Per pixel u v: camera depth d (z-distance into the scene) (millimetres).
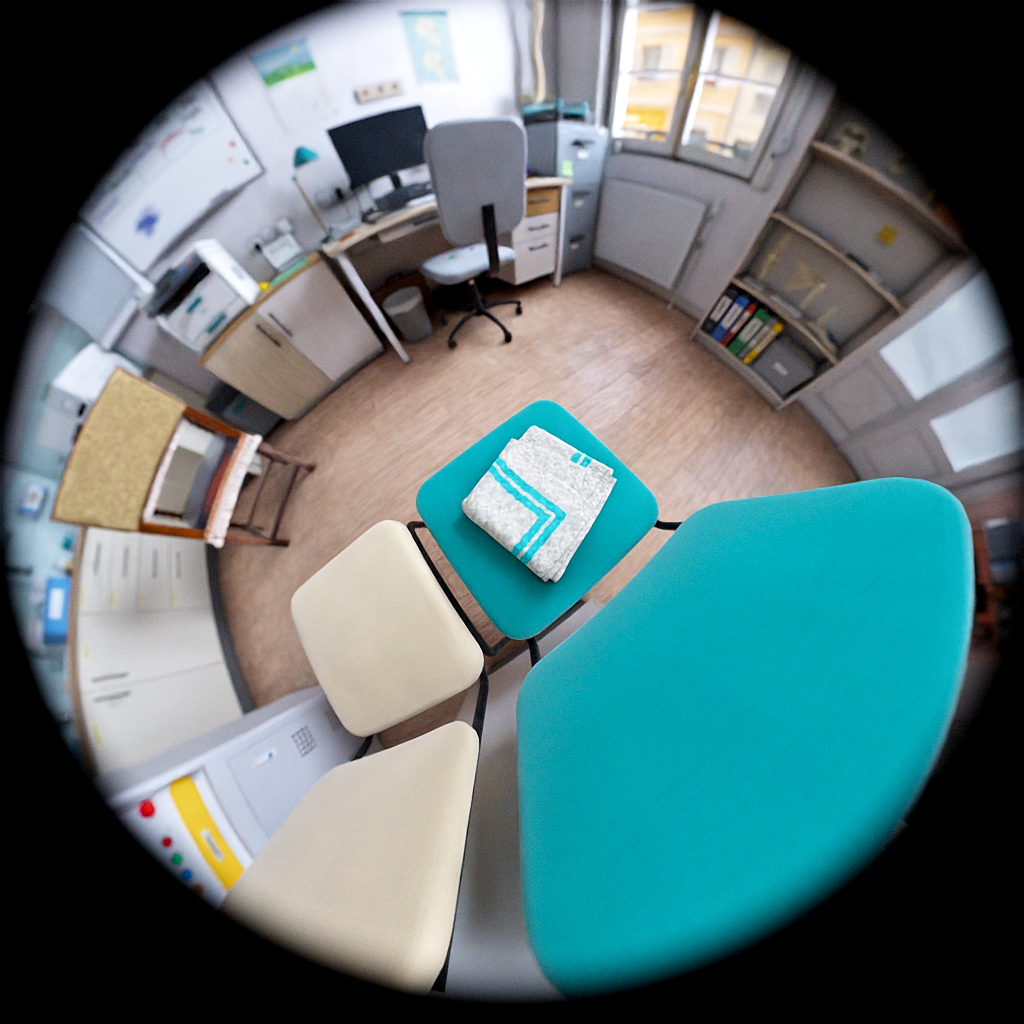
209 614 663
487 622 737
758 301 713
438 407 1067
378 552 400
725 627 111
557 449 414
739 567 140
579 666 186
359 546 410
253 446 670
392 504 918
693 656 112
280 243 537
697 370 1030
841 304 377
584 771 85
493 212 551
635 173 678
